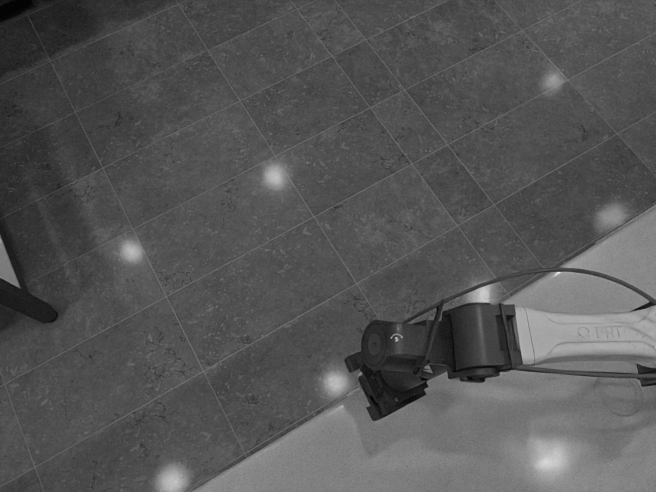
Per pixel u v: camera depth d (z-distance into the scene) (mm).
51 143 2162
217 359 1844
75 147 2153
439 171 2087
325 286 1930
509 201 2037
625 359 610
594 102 2189
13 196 2079
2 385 1824
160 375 1828
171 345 1863
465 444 872
